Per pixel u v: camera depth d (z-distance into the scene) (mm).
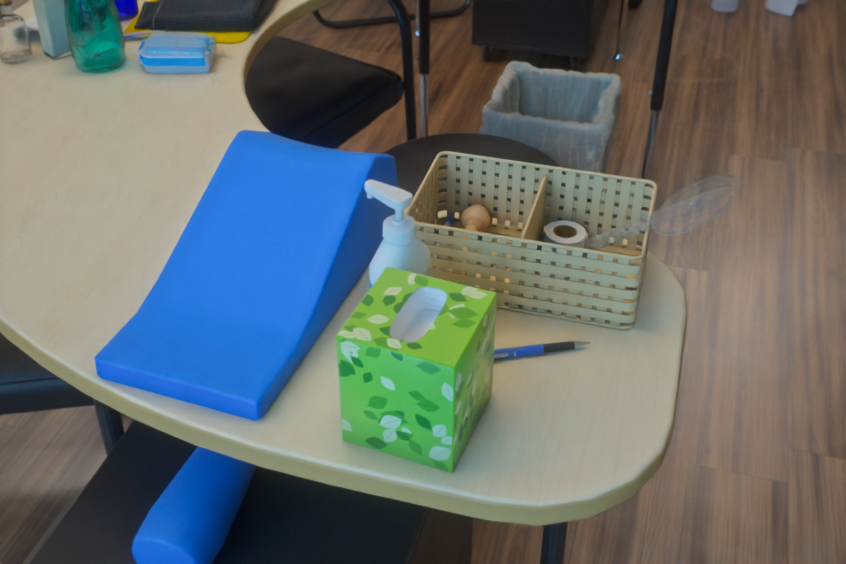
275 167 1190
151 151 1426
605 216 1225
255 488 1181
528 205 1246
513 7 3249
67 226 1274
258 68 2282
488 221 1241
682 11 3765
